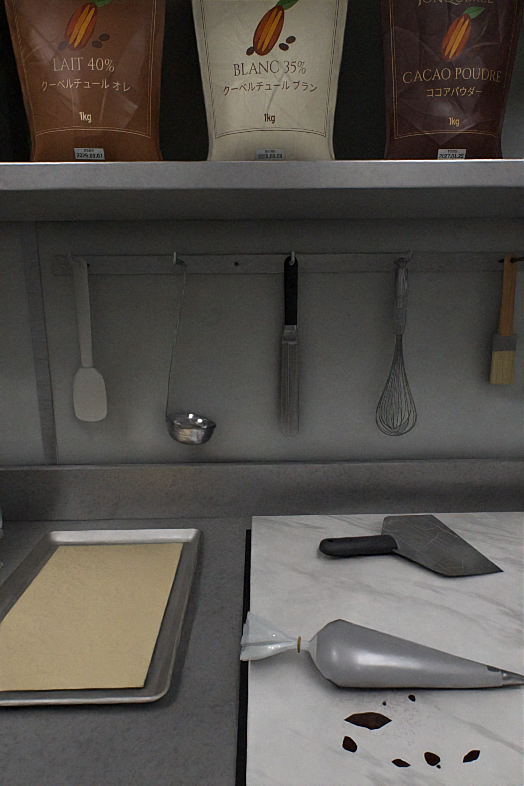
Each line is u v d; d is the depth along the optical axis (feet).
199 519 3.011
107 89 2.077
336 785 1.288
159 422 3.006
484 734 1.430
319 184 1.883
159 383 2.960
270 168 1.869
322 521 2.731
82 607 2.167
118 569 2.456
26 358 2.917
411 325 2.918
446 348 2.948
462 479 3.007
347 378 2.973
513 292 2.741
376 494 3.016
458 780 1.298
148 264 2.815
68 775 1.437
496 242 2.834
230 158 2.208
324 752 1.379
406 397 2.761
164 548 2.644
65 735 1.566
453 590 2.104
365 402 3.004
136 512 3.012
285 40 2.101
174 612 2.145
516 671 1.661
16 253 2.801
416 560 2.278
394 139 2.231
